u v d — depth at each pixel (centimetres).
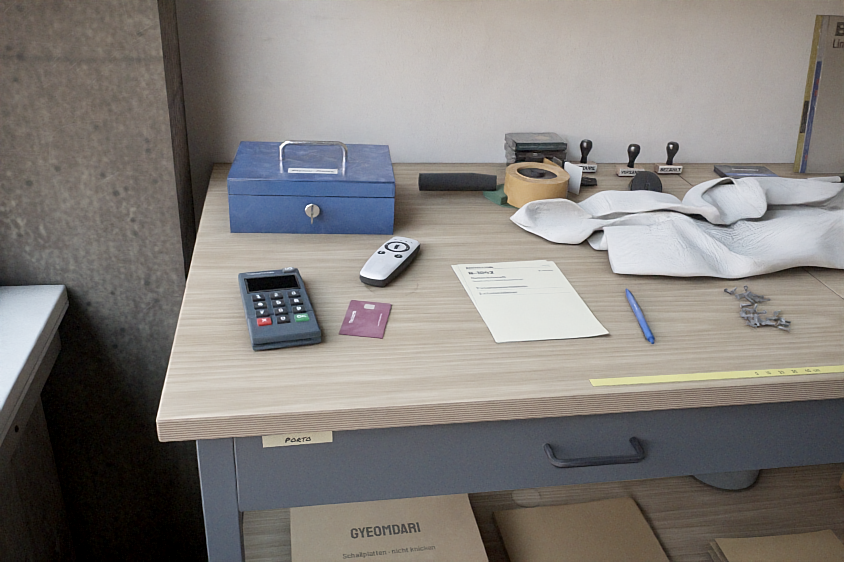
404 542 136.9
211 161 142.8
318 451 83.2
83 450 144.7
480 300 100.3
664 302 103.3
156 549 159.7
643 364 89.2
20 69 111.2
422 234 118.5
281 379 82.1
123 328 134.0
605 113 152.2
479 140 150.2
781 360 91.8
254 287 95.5
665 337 95.0
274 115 140.8
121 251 127.2
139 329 134.6
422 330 93.0
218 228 115.9
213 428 76.6
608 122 153.2
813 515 163.7
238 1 130.5
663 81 151.1
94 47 111.5
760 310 102.9
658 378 86.7
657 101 152.9
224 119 139.6
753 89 155.4
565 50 144.6
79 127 116.5
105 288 129.8
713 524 159.5
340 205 114.4
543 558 146.3
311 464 83.9
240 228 114.5
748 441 94.3
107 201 122.7
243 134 141.5
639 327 96.8
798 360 92.1
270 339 86.1
